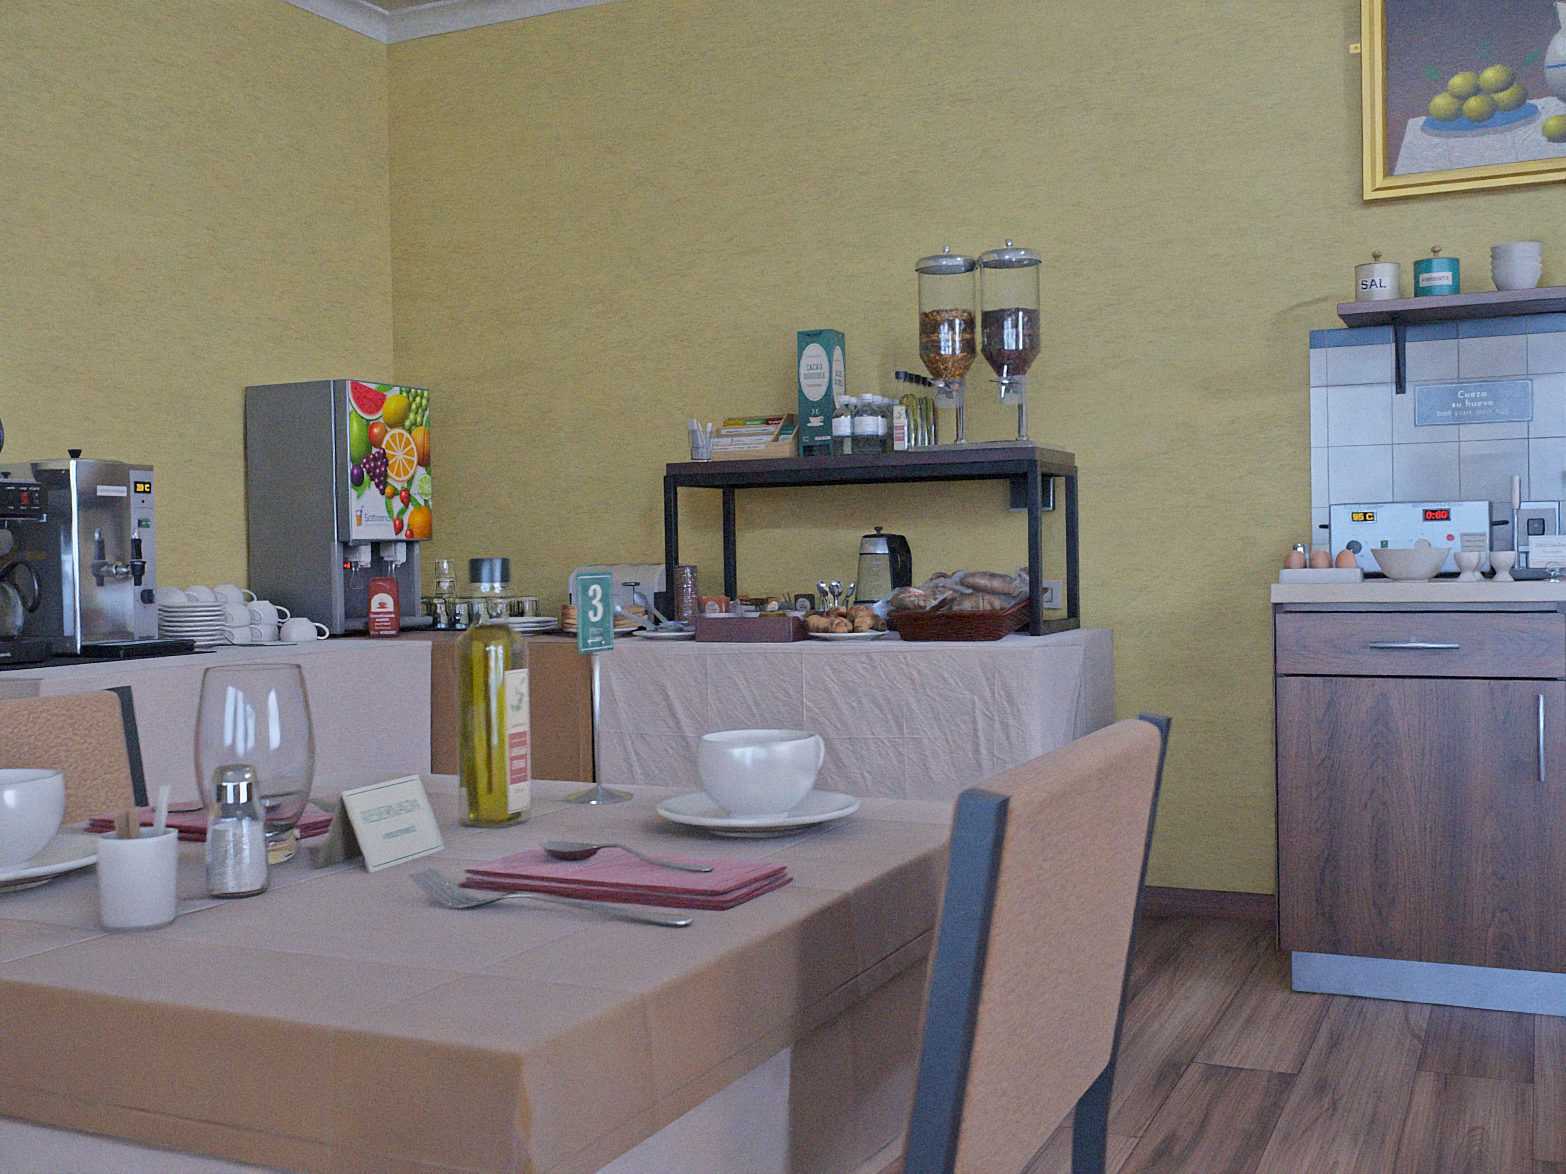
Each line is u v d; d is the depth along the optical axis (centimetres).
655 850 117.1
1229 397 408.7
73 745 148.1
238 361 458.8
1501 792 321.7
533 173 496.2
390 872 110.8
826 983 97.6
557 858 107.8
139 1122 79.3
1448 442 386.6
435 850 118.2
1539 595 315.2
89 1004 81.2
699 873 102.5
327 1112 74.2
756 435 450.5
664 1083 79.9
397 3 502.5
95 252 413.7
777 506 463.6
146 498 392.9
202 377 446.4
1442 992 334.3
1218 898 412.3
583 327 489.9
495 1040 72.0
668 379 477.8
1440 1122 267.1
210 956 88.2
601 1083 75.0
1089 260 423.1
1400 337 390.3
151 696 337.0
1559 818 317.4
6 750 141.9
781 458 417.3
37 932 94.8
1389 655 330.0
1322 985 344.5
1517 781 320.4
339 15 497.2
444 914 97.5
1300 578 336.7
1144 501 418.5
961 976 78.3
